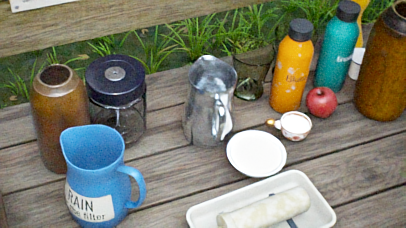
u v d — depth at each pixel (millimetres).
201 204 1086
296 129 1262
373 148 1236
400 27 1141
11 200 1119
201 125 1174
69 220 1089
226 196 1101
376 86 1234
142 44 2600
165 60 2641
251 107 1318
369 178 1178
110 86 1120
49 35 1202
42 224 1081
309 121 1236
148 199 1128
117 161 973
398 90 1224
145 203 1121
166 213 1105
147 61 2611
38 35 1192
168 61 2637
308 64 1213
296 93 1259
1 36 1161
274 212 1047
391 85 1216
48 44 1216
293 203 1060
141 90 1142
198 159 1204
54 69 1081
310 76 1399
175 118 1287
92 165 1118
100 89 1113
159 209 1111
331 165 1200
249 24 2694
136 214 1102
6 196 1125
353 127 1280
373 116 1286
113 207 1031
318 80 1348
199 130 1182
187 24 2649
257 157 1180
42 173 1168
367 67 1233
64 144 1010
